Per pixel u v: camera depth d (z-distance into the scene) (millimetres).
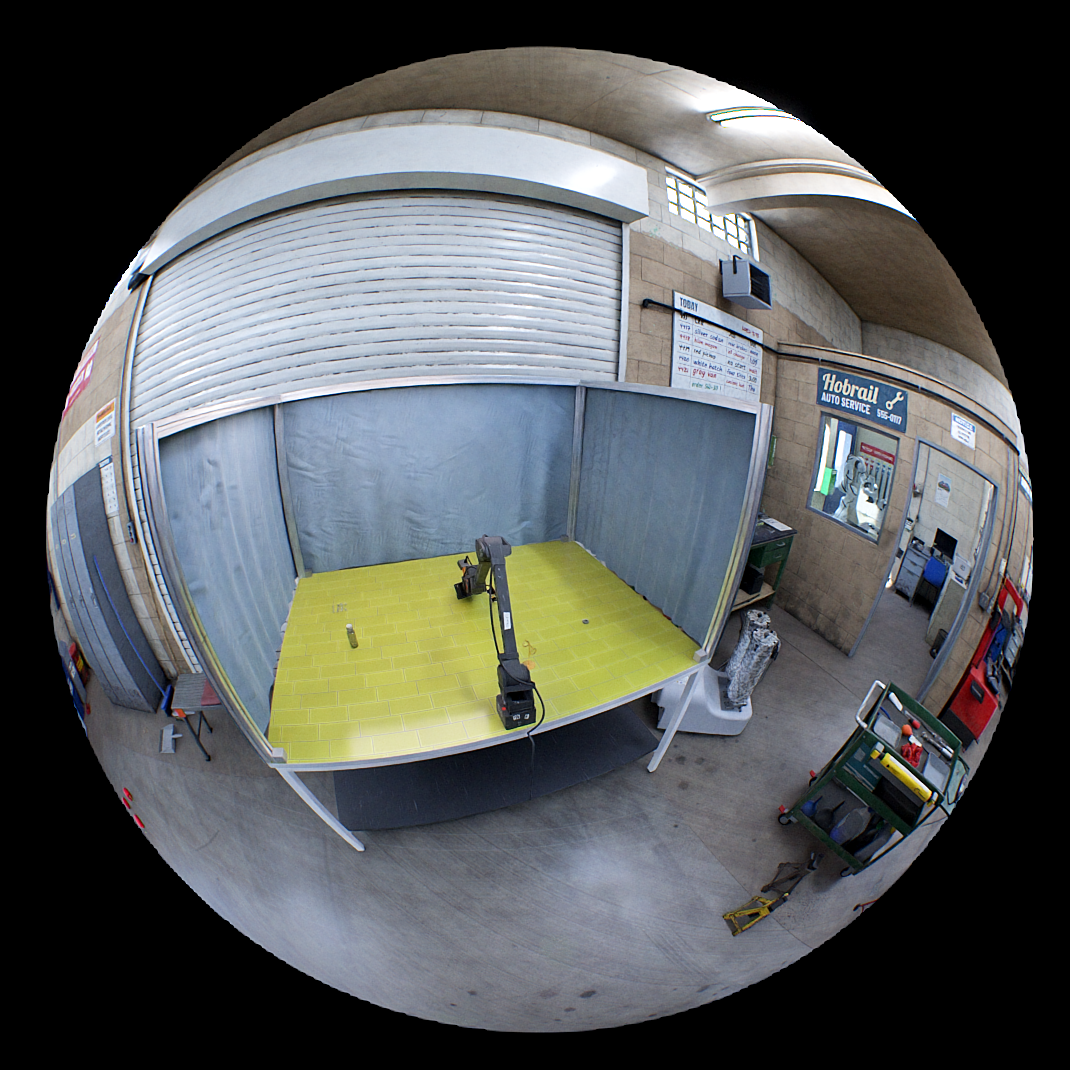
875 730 836
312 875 826
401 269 1432
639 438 1610
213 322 1043
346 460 1632
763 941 423
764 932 491
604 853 1223
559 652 1362
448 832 1299
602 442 1915
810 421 2578
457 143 928
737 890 851
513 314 1783
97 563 799
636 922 816
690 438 1329
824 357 2219
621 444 1755
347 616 1454
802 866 721
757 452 1003
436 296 1579
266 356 1313
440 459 1842
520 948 702
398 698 1081
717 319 2296
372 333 1528
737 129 657
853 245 1433
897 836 518
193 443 606
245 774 1222
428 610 1560
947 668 1201
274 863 777
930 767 463
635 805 1483
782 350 2639
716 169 1384
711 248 2016
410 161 915
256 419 1116
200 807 802
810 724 1790
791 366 2604
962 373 1522
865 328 3257
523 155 1088
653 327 2153
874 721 891
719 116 551
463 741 956
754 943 441
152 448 357
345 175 817
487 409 1827
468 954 636
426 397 1676
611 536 1935
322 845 1026
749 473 1040
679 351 2289
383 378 1657
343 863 972
